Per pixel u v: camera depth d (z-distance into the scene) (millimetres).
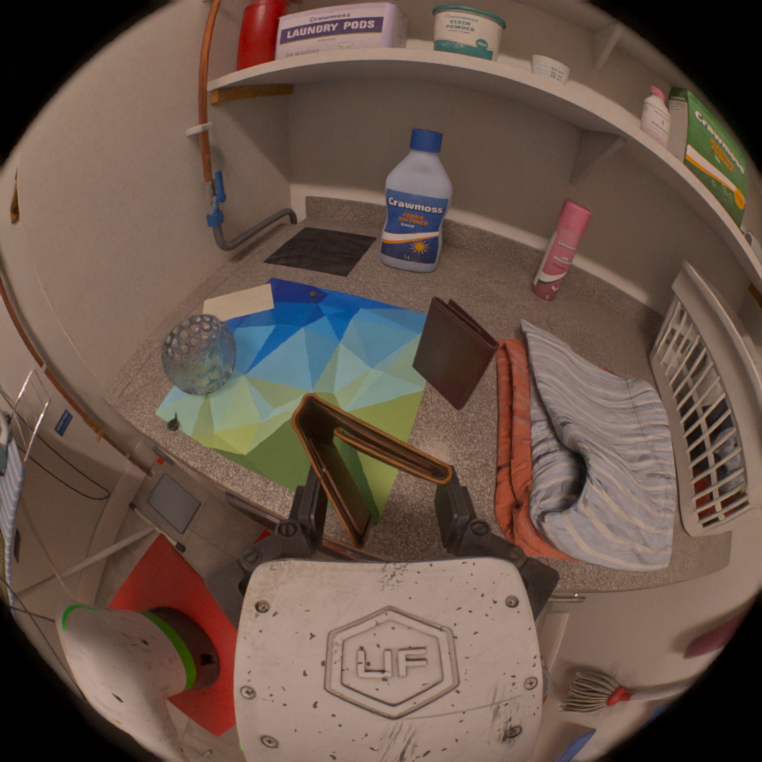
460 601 76
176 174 307
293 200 657
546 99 204
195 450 293
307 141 517
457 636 64
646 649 237
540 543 230
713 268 308
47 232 130
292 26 154
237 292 466
